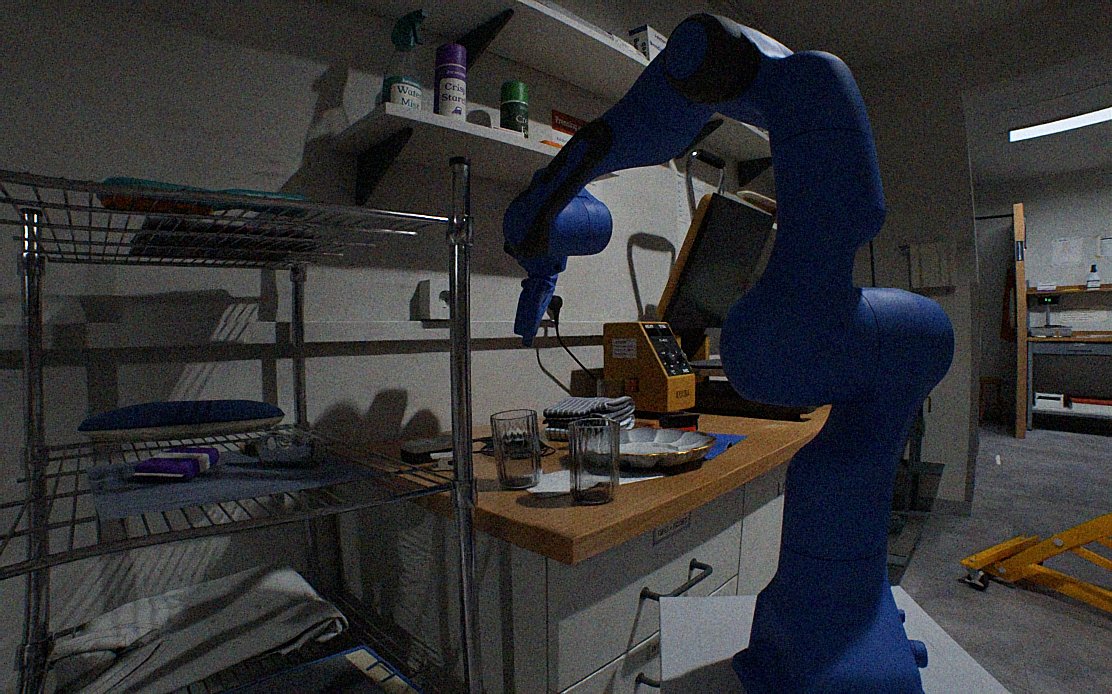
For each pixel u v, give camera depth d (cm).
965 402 250.2
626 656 70.3
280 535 97.0
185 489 50.0
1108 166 438.2
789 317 43.9
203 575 85.9
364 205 110.5
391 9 108.4
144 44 78.3
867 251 290.1
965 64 242.5
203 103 86.1
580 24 121.9
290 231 74.8
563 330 147.2
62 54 71.1
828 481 45.3
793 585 46.7
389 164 100.3
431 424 122.0
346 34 105.5
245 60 90.9
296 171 99.9
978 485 292.2
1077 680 131.8
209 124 87.3
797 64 48.1
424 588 81.0
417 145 105.4
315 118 102.1
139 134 78.7
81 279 73.5
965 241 248.7
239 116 91.1
